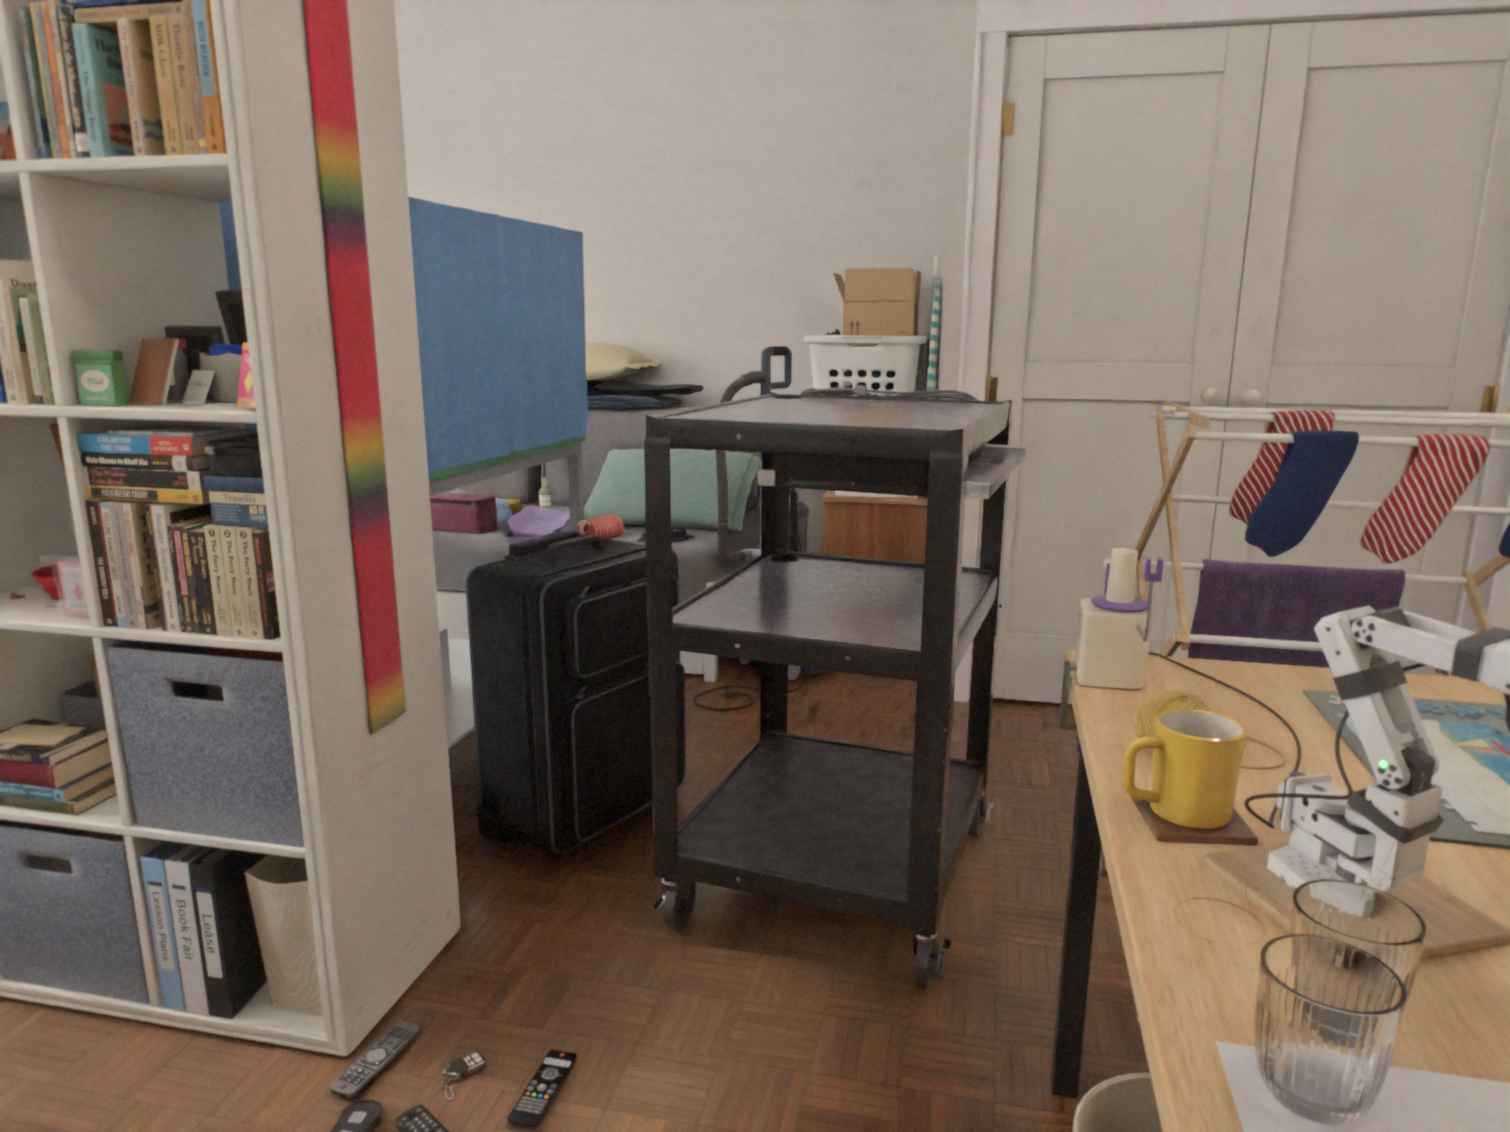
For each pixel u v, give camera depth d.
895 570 2.331
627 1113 1.609
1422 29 2.697
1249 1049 0.695
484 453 2.420
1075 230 3.001
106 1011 1.812
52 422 1.909
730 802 2.231
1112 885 0.936
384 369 1.704
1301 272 2.899
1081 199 2.978
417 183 4.362
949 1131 1.578
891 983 1.930
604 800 2.344
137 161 1.415
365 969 1.751
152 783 1.677
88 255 1.563
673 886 2.027
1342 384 2.933
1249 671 1.456
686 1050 1.750
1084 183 2.967
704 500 3.740
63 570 1.654
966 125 2.985
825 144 3.969
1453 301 2.835
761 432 1.739
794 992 1.903
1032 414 3.148
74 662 1.985
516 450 2.574
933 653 1.716
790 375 3.425
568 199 4.237
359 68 1.592
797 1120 1.598
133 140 1.419
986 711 2.404
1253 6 2.747
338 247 1.554
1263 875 0.897
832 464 1.760
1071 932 1.582
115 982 1.802
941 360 3.155
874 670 1.763
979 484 1.682
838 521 3.850
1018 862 2.367
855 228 4.017
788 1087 1.666
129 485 1.562
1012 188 3.001
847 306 3.726
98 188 1.573
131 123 1.414
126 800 1.694
